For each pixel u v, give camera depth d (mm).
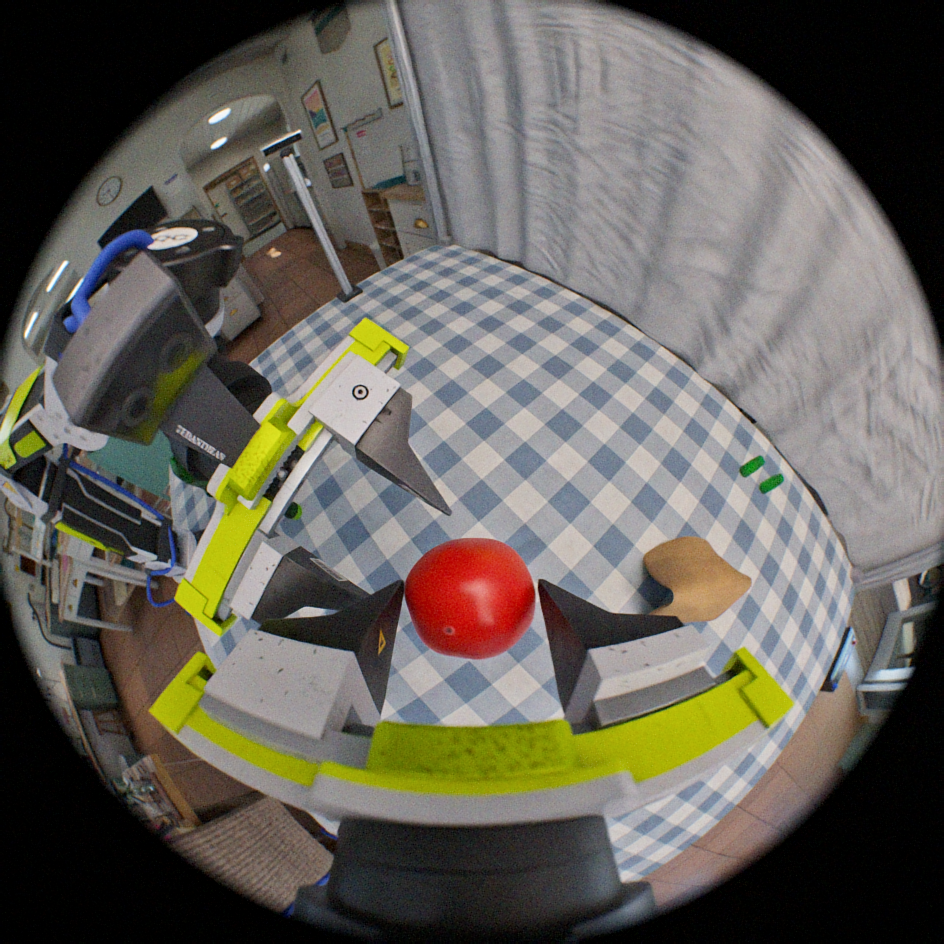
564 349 470
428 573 112
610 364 447
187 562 290
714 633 257
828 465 243
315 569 117
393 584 119
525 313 521
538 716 256
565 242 462
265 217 4722
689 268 302
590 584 317
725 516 319
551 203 405
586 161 274
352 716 53
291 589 104
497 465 395
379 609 92
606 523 344
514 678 281
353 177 1425
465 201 543
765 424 355
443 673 292
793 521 286
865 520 170
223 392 76
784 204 92
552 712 256
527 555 341
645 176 235
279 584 102
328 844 435
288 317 2025
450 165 454
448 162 449
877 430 118
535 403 429
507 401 436
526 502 369
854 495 195
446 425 430
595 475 372
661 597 294
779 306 214
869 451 146
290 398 119
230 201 3557
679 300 361
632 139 190
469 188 502
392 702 279
